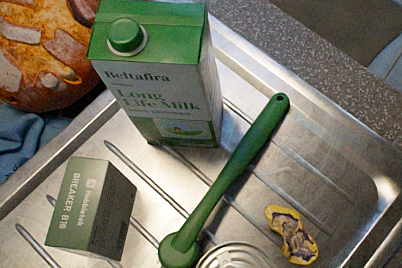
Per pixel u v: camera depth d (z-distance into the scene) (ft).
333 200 1.611
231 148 1.689
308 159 1.671
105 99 1.761
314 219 1.579
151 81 1.198
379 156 1.646
